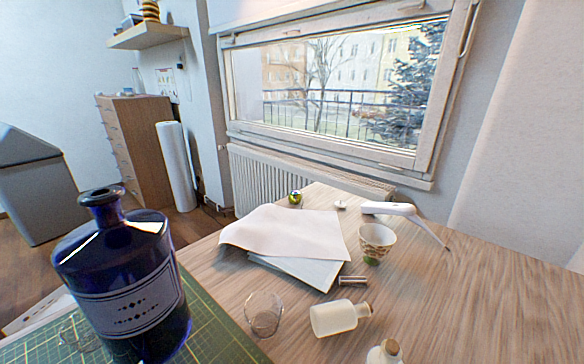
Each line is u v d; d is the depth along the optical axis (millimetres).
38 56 1851
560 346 311
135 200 2251
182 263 456
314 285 389
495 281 411
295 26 1002
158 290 252
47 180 1598
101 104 1957
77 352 305
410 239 519
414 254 475
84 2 1948
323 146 1096
